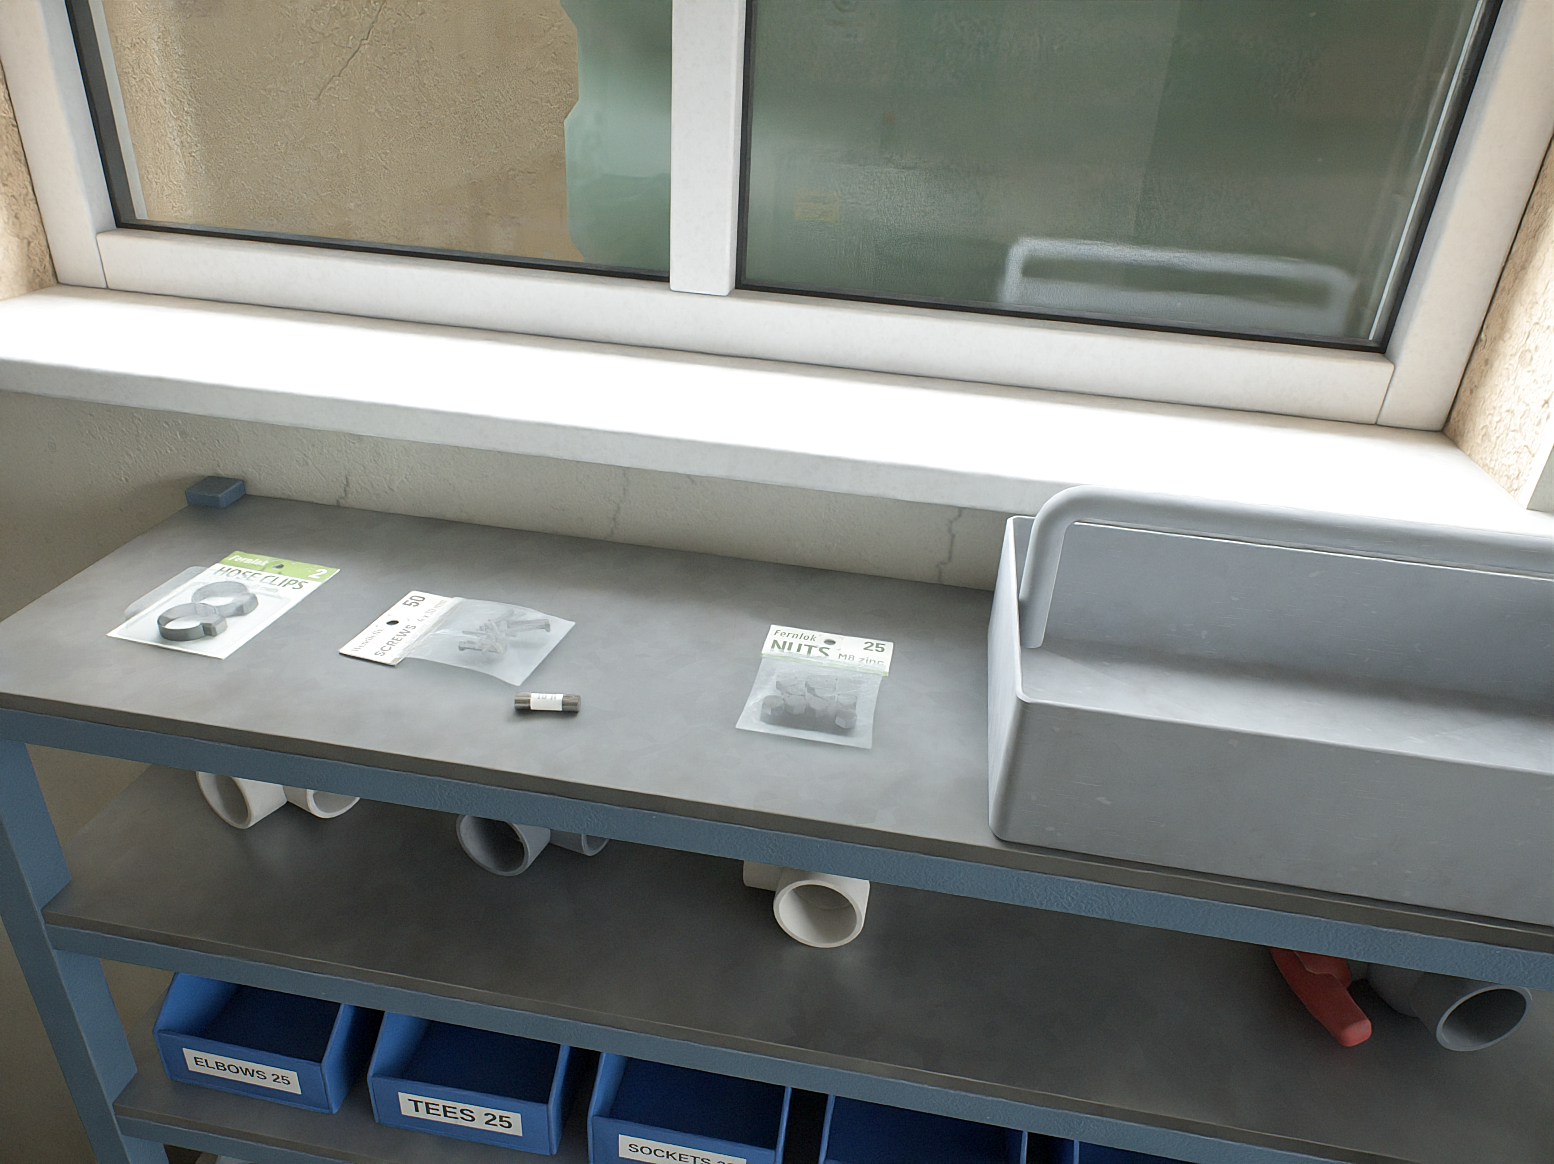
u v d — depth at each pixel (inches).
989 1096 25.57
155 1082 32.69
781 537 32.31
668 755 24.09
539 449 30.29
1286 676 28.16
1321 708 26.93
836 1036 26.23
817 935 28.74
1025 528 28.01
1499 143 29.49
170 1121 31.91
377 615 28.56
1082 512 22.79
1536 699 27.81
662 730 24.88
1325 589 27.43
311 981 27.69
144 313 36.39
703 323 35.53
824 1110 33.17
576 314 36.11
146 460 34.81
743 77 32.91
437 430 30.54
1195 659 28.64
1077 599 28.70
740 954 28.29
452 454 32.85
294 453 33.76
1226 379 33.60
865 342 34.94
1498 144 29.50
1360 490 28.77
